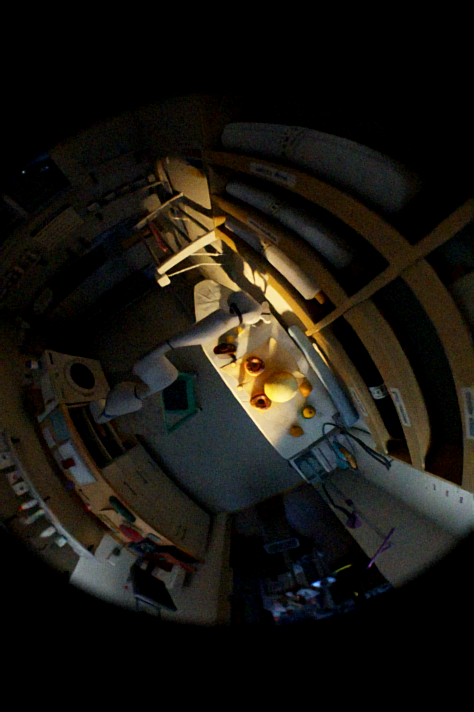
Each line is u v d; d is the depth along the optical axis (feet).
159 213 2.383
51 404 2.635
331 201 0.451
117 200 2.233
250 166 0.529
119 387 1.406
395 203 0.261
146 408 2.618
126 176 1.819
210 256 4.008
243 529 4.417
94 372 4.945
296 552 3.905
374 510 1.868
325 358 2.435
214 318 1.380
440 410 0.725
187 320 5.933
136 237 3.263
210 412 5.415
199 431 5.294
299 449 2.491
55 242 2.191
